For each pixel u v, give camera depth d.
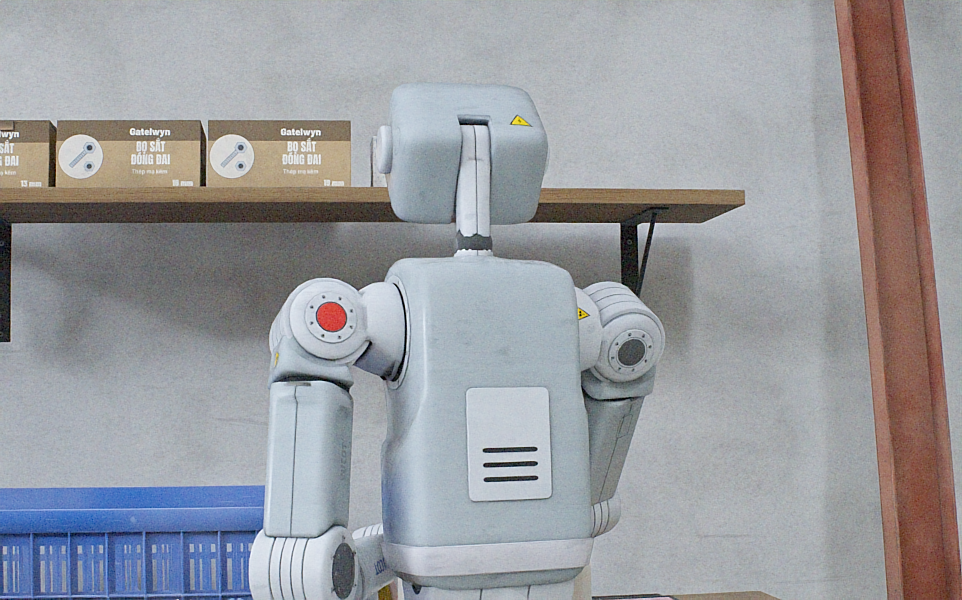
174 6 2.154
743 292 2.249
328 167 1.940
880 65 2.183
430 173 1.335
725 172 2.259
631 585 2.192
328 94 2.178
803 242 2.270
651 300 2.227
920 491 2.045
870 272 2.074
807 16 2.298
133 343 2.111
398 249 2.177
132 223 2.123
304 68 2.176
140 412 2.105
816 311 2.265
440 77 2.205
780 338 2.253
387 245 2.175
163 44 2.148
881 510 2.033
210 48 2.157
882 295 2.101
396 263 1.329
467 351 1.252
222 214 1.998
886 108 2.168
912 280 2.113
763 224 2.262
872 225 2.074
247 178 1.923
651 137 2.246
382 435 2.154
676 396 2.222
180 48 2.151
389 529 1.302
